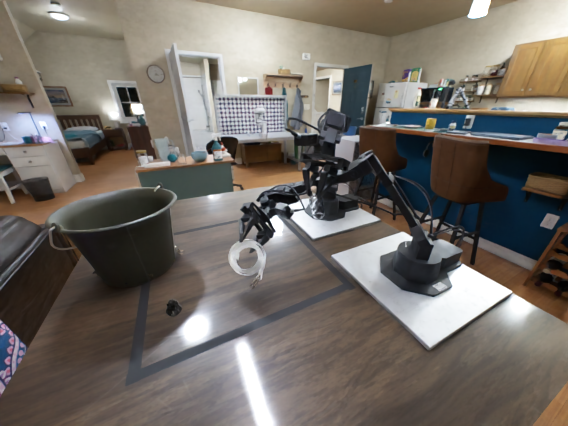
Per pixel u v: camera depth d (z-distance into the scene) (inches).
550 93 130.59
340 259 31.12
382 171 23.92
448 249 29.74
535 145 56.56
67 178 142.74
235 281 27.97
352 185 117.39
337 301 25.19
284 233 38.36
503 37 151.87
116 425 15.44
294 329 22.04
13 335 22.74
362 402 16.67
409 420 15.73
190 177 82.00
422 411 16.19
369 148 89.95
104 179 160.57
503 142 61.88
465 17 167.47
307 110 212.23
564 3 127.32
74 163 149.83
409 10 158.20
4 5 112.79
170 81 155.75
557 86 127.77
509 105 156.19
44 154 125.18
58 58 218.49
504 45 152.24
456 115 83.66
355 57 212.96
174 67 141.22
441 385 17.69
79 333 21.59
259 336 21.37
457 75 179.40
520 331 21.92
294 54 186.39
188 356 19.65
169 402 16.63
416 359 19.49
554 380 18.04
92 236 22.21
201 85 275.23
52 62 217.76
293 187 27.83
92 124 247.76
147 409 16.25
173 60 138.00
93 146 208.51
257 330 21.94
